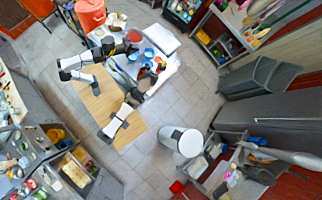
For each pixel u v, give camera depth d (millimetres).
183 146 1010
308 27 1051
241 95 1332
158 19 1859
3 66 736
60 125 1495
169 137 1269
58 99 1652
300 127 625
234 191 829
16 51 1651
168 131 1376
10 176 588
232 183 819
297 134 657
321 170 571
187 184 1648
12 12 1413
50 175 712
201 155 1522
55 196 698
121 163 1645
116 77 1482
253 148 712
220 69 1872
